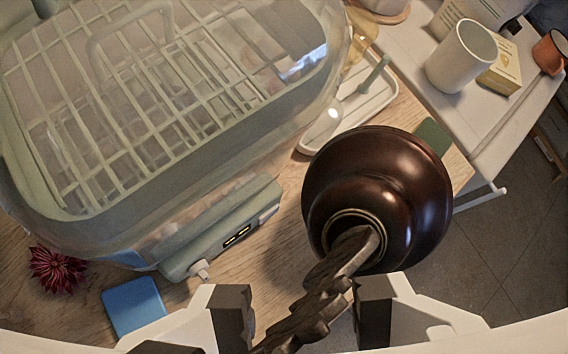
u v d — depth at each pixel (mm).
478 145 595
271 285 458
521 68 686
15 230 411
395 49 617
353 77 566
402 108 579
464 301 1391
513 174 1643
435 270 1410
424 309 80
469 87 627
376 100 561
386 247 147
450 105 603
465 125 596
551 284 1501
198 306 93
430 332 69
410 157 180
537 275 1499
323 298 99
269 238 477
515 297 1441
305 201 207
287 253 475
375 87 569
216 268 452
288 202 496
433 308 79
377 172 166
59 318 391
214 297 98
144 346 60
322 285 109
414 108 584
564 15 949
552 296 1482
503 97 642
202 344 89
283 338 84
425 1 681
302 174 512
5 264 393
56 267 389
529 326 53
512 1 566
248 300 103
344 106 546
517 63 618
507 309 1415
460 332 67
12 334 61
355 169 173
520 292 1453
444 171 185
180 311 90
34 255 378
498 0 577
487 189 1580
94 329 397
